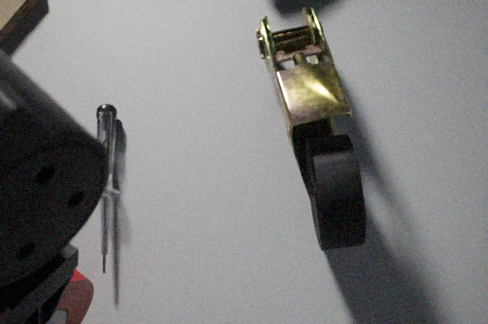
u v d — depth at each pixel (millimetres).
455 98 534
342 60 552
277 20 570
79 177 192
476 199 505
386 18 564
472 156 517
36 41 578
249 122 538
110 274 502
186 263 502
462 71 542
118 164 533
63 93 558
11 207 174
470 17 559
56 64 568
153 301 493
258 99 545
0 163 159
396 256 494
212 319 486
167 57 564
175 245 507
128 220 516
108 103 552
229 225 510
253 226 508
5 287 271
